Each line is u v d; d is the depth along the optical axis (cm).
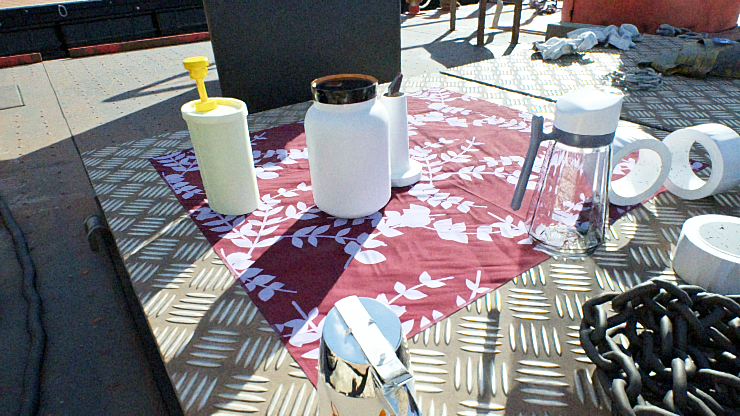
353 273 58.6
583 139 52.4
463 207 71.9
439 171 83.5
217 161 67.9
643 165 71.4
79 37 638.9
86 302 76.3
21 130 155.3
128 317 67.2
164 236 68.3
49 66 247.0
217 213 73.5
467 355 46.4
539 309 51.7
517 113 109.2
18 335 70.3
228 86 144.9
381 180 67.9
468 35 274.7
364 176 65.6
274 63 145.3
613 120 51.6
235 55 141.2
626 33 171.4
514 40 247.2
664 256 59.1
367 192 67.0
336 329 32.5
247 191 71.4
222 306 54.3
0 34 576.8
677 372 37.7
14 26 584.1
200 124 65.4
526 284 55.5
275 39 142.1
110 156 96.7
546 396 41.9
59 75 226.8
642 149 70.8
